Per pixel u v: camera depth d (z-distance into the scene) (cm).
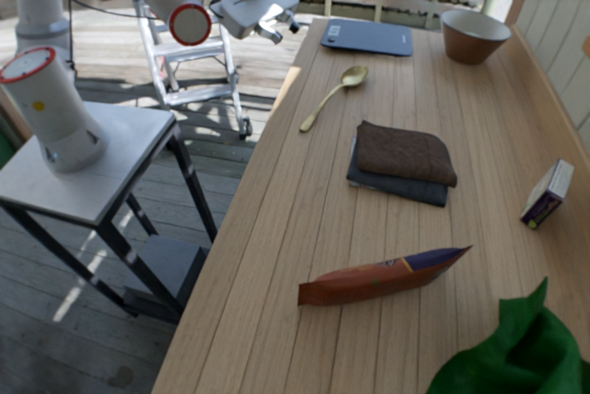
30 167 62.7
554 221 44.0
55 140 56.7
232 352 34.0
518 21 73.1
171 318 111.5
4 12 348.6
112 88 227.2
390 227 43.7
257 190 47.9
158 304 113.0
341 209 45.6
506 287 38.0
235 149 184.1
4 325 119.9
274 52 254.0
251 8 56.2
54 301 127.7
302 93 63.2
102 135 64.1
